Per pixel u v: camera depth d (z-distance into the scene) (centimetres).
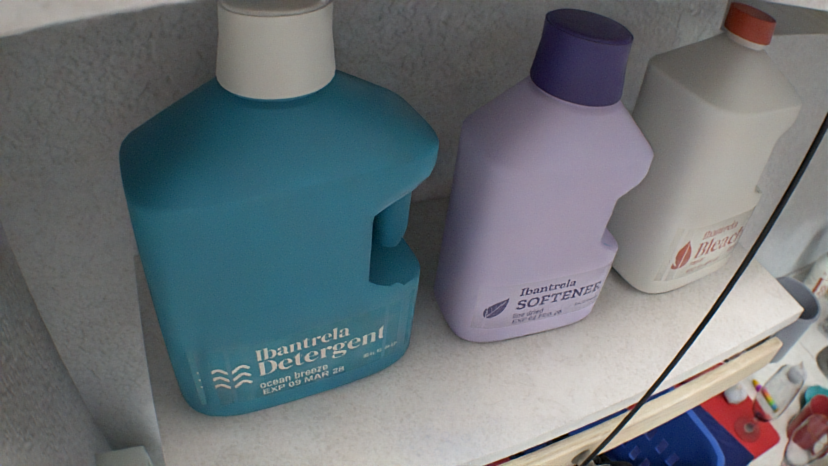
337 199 33.1
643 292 56.1
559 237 43.3
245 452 40.0
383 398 44.9
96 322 57.1
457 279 47.0
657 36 62.1
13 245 47.4
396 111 35.3
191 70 45.2
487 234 42.2
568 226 42.8
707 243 53.1
